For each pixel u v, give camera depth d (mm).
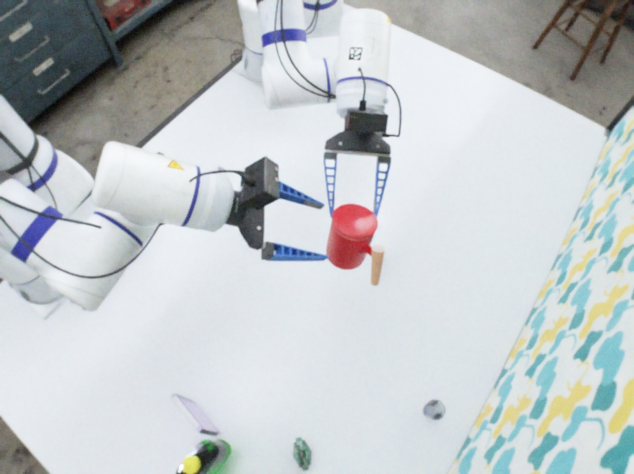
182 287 1152
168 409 1003
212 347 1076
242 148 1374
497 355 1065
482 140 1393
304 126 1417
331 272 1173
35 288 1053
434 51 1600
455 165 1344
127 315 1113
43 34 2032
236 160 1352
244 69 1511
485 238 1222
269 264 1184
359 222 763
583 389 597
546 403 688
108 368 1047
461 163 1348
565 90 2510
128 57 2639
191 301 1133
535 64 2616
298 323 1107
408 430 983
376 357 1065
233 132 1406
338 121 1428
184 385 1031
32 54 2040
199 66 2587
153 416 995
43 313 1096
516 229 1236
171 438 972
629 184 923
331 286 1154
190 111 1452
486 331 1094
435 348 1075
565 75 2574
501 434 789
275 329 1099
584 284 852
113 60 2549
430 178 1320
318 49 1600
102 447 958
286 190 764
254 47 1388
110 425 982
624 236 786
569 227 1241
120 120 2383
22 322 1099
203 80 2527
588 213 1126
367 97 749
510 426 772
